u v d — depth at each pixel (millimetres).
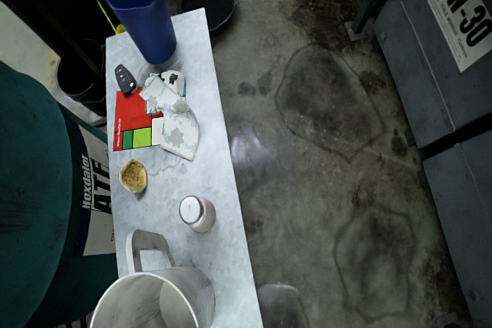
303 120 1268
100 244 565
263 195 1183
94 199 541
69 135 501
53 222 408
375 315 1045
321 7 1441
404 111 1279
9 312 357
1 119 328
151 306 399
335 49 1369
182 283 285
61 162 444
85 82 1248
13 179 330
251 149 1235
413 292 1063
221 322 429
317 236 1136
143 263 453
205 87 537
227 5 1378
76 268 488
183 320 426
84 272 522
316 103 1290
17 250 340
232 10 1315
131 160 467
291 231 1143
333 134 1250
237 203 479
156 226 470
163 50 519
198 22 578
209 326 319
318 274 1096
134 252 281
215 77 542
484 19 720
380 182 1190
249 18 1421
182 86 526
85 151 546
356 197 1175
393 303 1055
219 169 495
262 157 1226
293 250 1123
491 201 798
